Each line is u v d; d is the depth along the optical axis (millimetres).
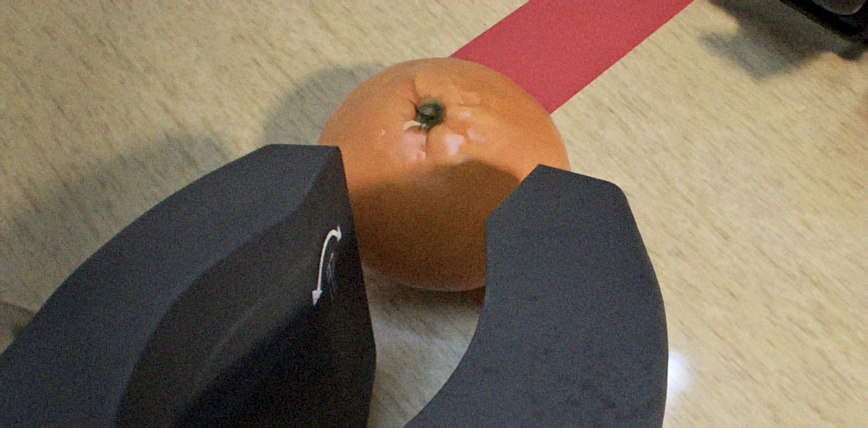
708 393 192
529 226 113
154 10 217
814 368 198
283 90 211
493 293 96
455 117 155
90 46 209
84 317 83
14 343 78
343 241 137
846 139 231
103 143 197
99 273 90
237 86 210
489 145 157
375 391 180
